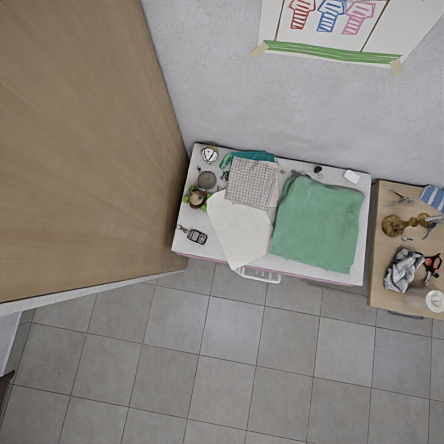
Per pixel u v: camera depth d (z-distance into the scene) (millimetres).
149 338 1710
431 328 1747
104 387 1655
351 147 848
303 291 1777
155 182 748
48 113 299
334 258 908
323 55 520
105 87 406
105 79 402
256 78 619
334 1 416
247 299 1762
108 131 439
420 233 984
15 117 258
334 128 761
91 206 428
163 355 1693
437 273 950
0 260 271
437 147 761
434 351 1722
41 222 320
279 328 1733
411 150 801
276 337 1723
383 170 967
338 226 925
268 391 1666
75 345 1696
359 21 440
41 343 1695
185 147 1088
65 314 1729
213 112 794
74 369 1671
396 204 1003
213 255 919
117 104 452
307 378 1682
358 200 907
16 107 257
